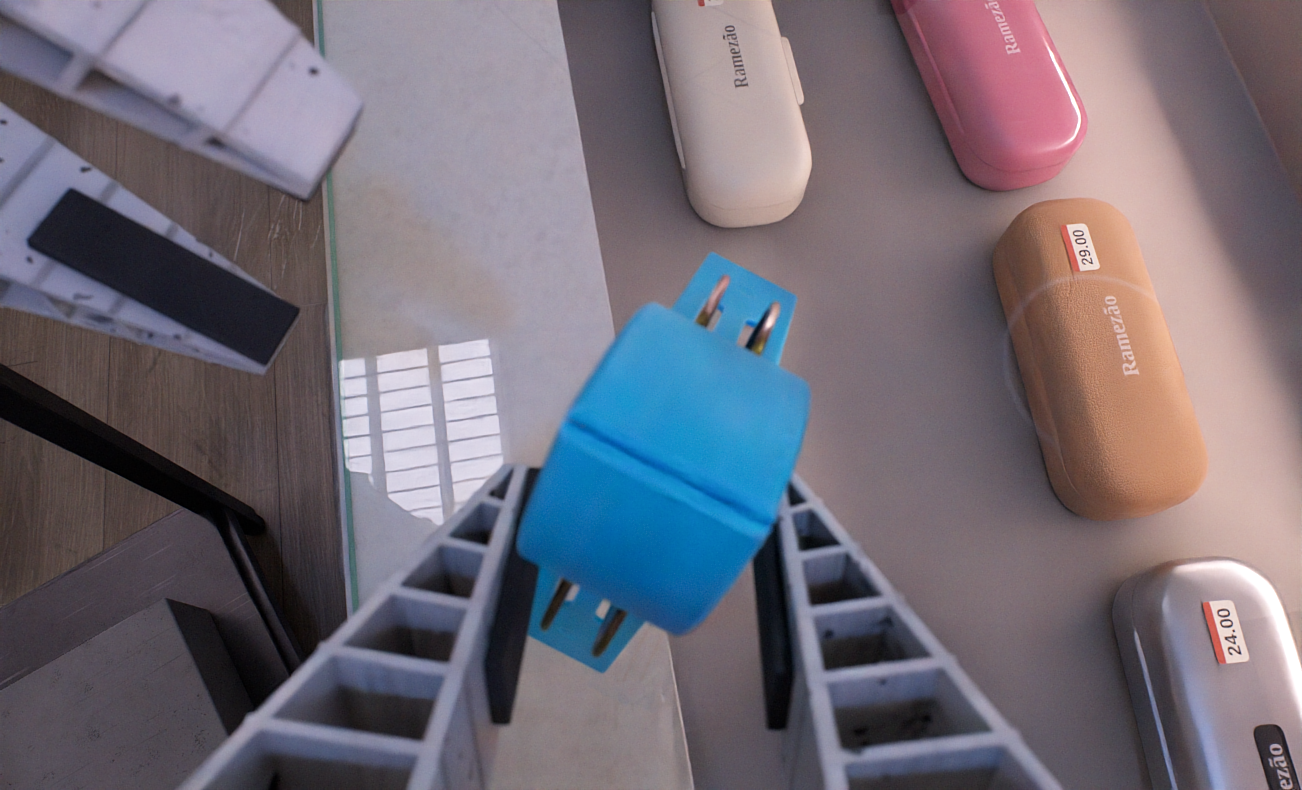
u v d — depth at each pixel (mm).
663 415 74
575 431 73
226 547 1056
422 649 93
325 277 1345
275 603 1063
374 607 87
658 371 78
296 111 76
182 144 75
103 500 1222
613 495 74
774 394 82
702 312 107
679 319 89
